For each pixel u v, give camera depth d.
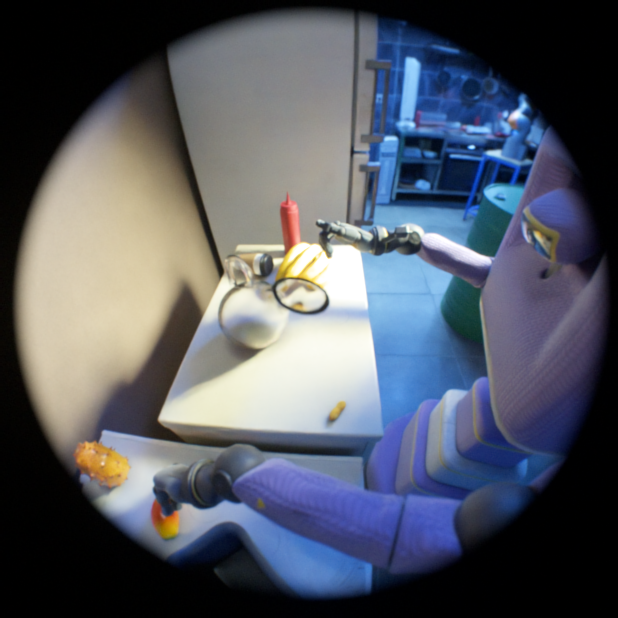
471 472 0.641
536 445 0.323
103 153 0.559
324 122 0.817
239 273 0.781
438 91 2.849
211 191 1.004
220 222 1.100
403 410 1.393
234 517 0.410
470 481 0.683
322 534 0.221
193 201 1.037
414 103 2.849
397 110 3.060
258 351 0.573
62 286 0.483
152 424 0.790
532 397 0.303
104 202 0.586
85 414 0.533
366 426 0.449
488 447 0.589
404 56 2.615
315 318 0.639
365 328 0.612
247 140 0.867
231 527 0.299
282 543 0.381
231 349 0.578
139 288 0.740
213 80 0.734
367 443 0.481
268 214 1.064
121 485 0.436
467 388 1.464
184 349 1.003
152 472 0.459
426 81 2.786
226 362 0.554
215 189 0.998
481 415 0.607
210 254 1.219
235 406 0.482
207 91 0.757
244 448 0.311
